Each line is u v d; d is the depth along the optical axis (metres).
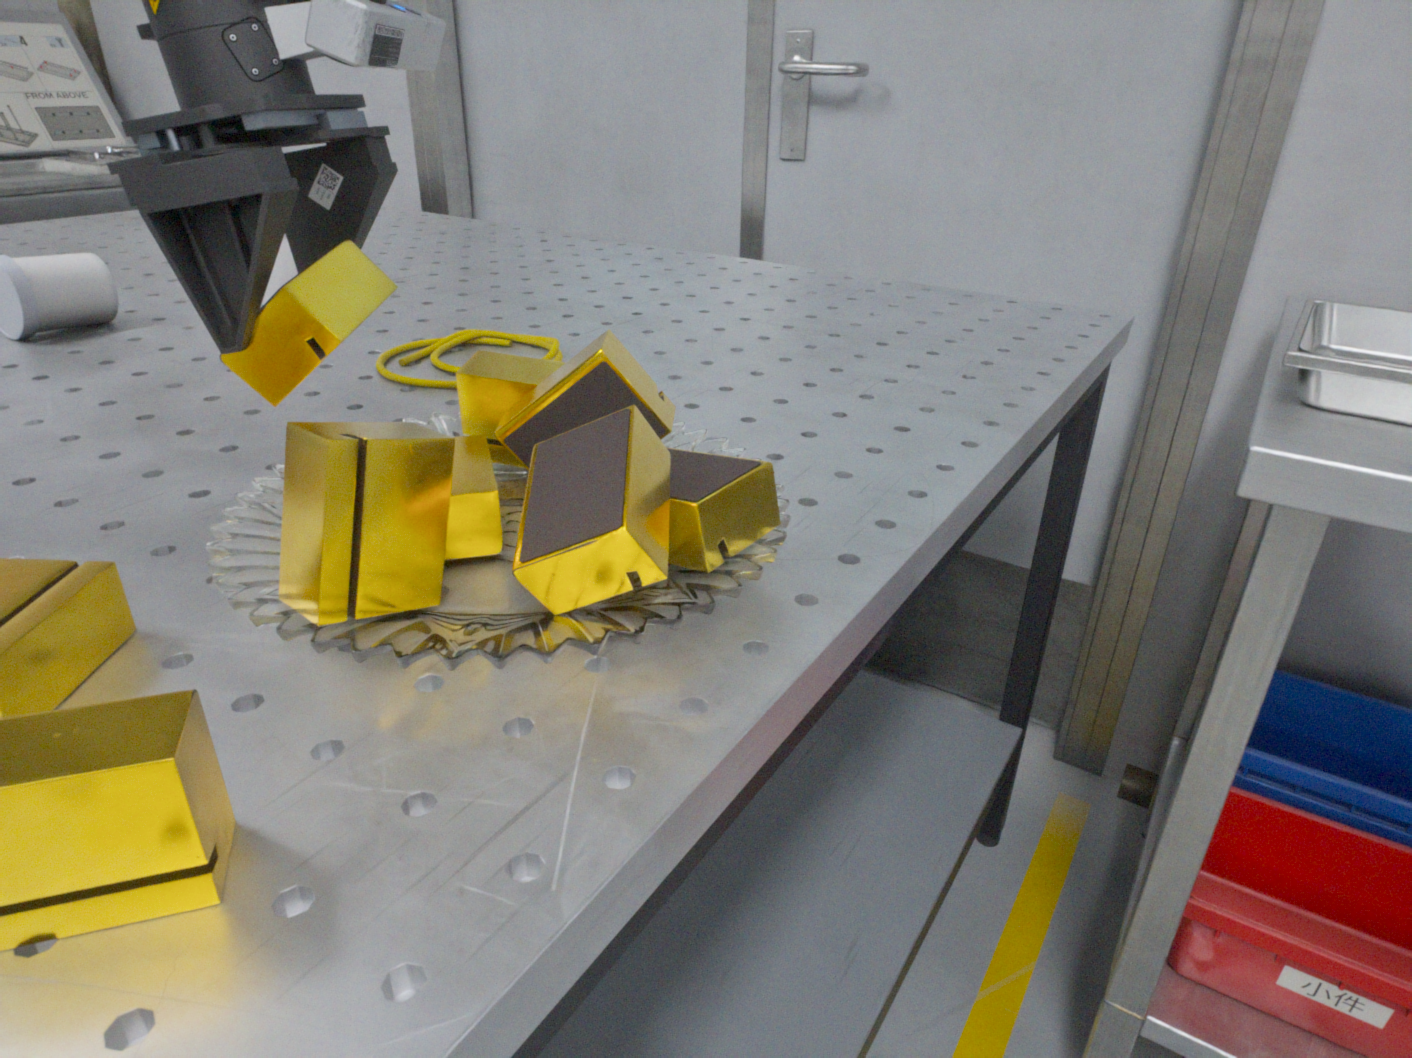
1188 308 1.158
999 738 1.212
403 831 0.316
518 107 1.679
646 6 1.469
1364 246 1.044
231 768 0.342
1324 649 1.230
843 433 0.664
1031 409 0.720
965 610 1.574
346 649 0.421
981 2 1.212
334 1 0.384
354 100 0.476
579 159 1.651
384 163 0.505
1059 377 0.796
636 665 0.405
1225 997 0.912
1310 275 1.081
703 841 0.387
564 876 0.300
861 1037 0.836
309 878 0.297
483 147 1.759
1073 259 1.270
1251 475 0.632
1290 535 0.657
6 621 0.363
